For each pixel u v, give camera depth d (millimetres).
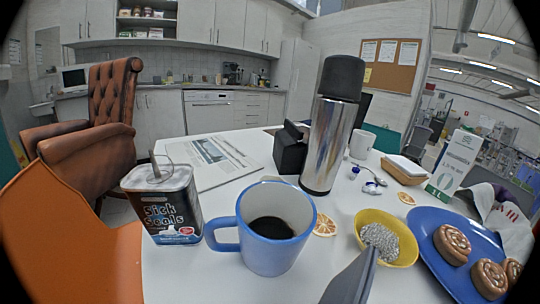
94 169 548
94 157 556
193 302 101
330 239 188
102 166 601
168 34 1422
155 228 134
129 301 191
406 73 1360
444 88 5141
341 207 250
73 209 207
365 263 74
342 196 279
